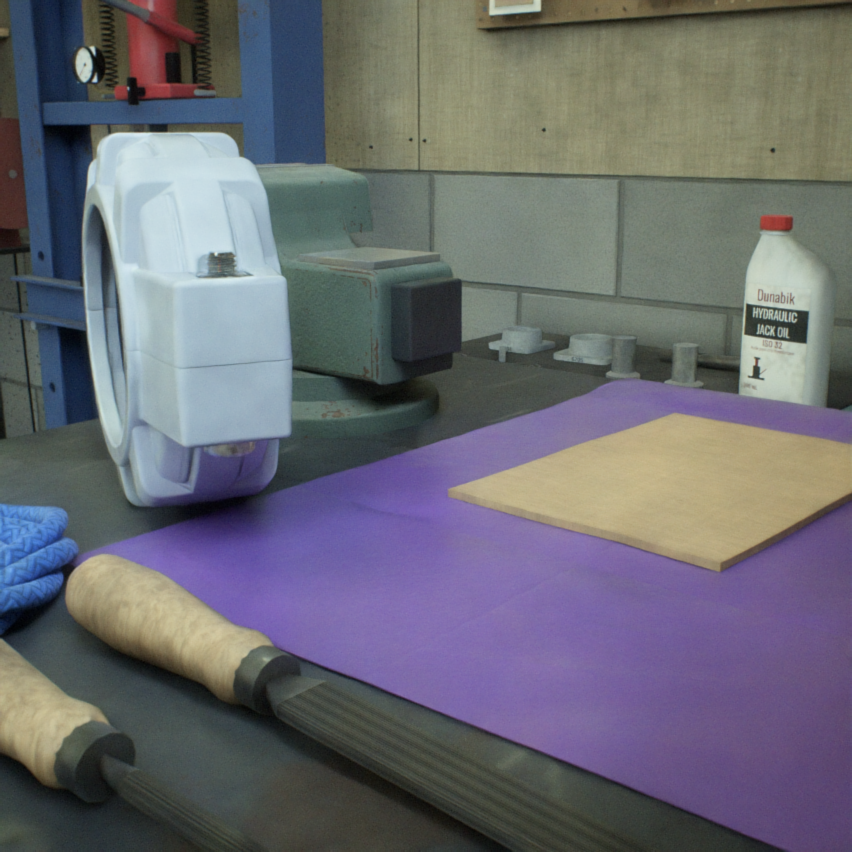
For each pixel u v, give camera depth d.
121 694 0.373
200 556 0.489
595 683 0.377
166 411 0.463
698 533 0.502
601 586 0.455
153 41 1.952
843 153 1.632
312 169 0.763
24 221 2.501
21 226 2.497
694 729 0.348
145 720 0.357
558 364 1.713
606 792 0.317
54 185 2.276
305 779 0.324
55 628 0.423
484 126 2.019
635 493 0.558
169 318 0.445
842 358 1.689
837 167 1.641
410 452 0.646
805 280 1.360
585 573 0.469
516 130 1.978
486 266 2.074
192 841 0.281
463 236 2.094
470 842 0.295
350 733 0.325
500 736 0.345
